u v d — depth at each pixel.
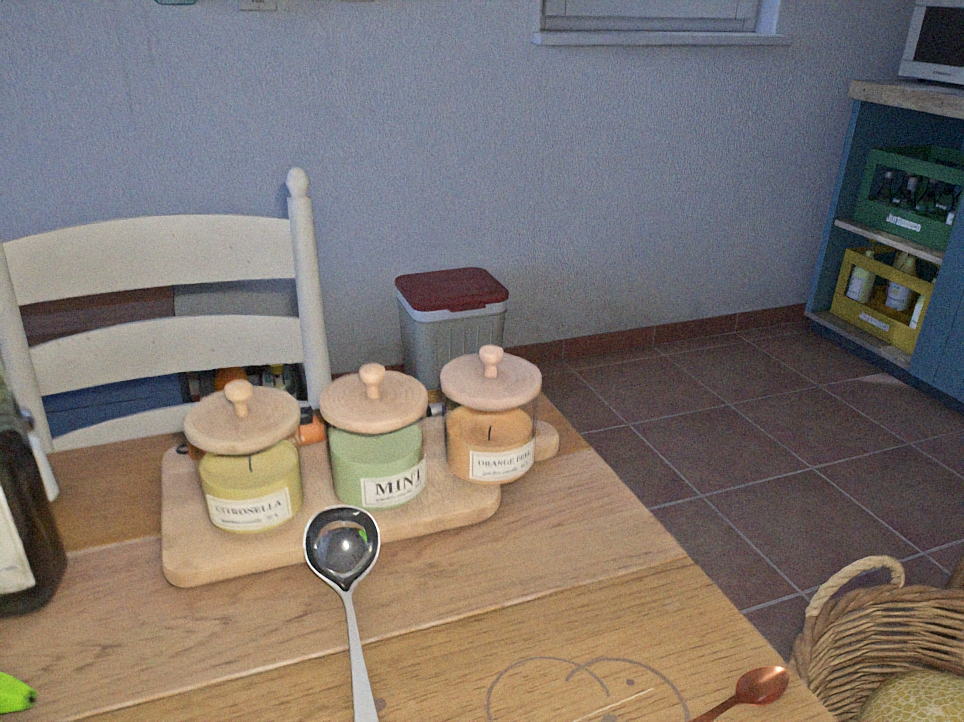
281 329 0.955
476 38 1.938
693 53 2.179
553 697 0.436
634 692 0.440
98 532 0.558
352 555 0.531
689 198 2.406
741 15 2.248
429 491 0.586
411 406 0.535
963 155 2.420
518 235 2.244
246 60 1.769
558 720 0.422
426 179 2.063
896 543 1.702
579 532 0.570
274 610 0.493
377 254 2.111
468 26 1.917
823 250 2.605
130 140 1.756
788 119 2.406
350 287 2.126
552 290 2.377
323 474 0.604
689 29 2.232
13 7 1.559
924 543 1.703
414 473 0.553
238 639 0.470
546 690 0.440
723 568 1.621
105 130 1.728
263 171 1.898
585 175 2.234
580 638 0.476
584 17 2.101
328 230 2.029
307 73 1.831
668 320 2.606
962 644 0.712
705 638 0.478
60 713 0.418
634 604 0.504
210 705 0.426
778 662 0.461
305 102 1.859
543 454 0.650
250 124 1.837
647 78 2.163
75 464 0.636
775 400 2.294
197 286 1.969
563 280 2.375
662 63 2.158
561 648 0.469
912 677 0.664
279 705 0.427
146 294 1.769
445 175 2.077
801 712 0.428
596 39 1.993
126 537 0.554
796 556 1.659
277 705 0.427
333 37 1.815
